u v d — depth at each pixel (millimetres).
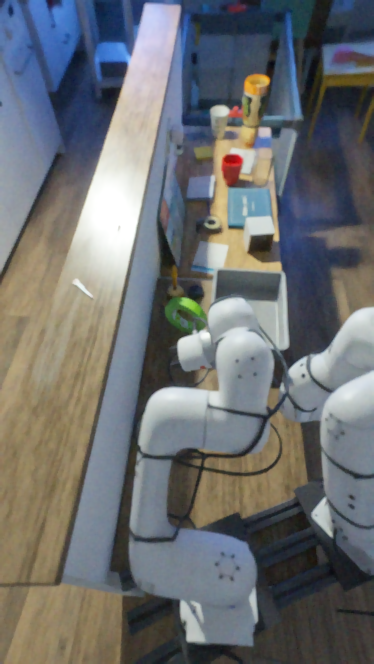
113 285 754
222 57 2745
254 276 1170
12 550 498
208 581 507
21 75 2388
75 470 551
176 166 1663
